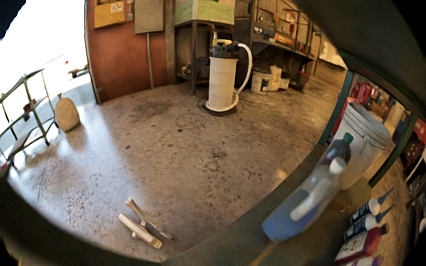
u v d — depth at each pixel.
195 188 0.751
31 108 0.568
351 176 0.427
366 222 0.220
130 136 1.083
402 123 0.995
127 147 0.976
